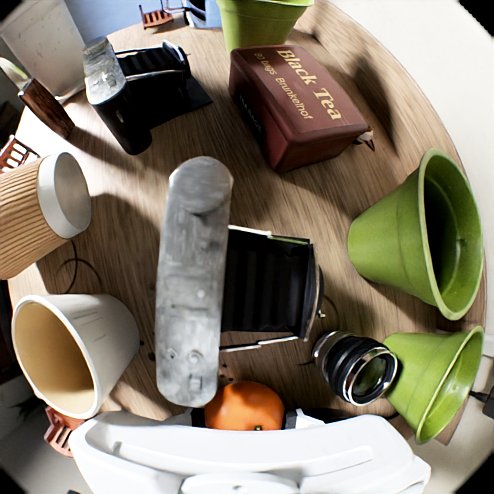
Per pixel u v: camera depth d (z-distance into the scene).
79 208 0.144
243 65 0.133
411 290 0.108
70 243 0.166
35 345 0.092
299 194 0.190
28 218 0.095
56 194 0.104
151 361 0.163
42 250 0.120
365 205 0.196
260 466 0.065
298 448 0.076
